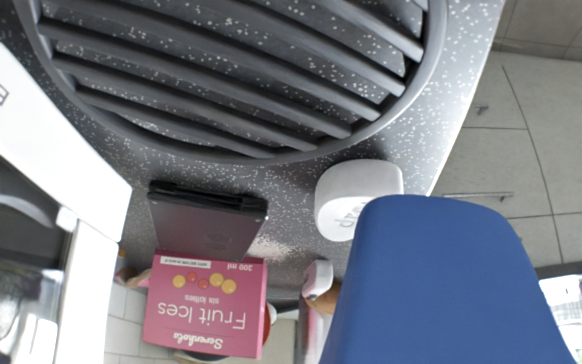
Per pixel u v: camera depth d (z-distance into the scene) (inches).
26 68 6.08
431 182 9.79
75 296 6.72
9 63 4.90
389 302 2.06
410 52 4.91
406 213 2.75
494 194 29.99
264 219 10.94
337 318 2.24
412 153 8.54
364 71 5.35
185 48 5.93
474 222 2.69
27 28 4.36
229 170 9.77
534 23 39.00
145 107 6.59
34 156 5.77
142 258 19.90
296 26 4.73
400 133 7.86
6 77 4.86
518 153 33.62
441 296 2.08
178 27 4.72
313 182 10.14
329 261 16.81
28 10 4.06
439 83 6.33
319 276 16.12
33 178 5.79
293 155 7.62
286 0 5.01
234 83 5.86
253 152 7.61
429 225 2.63
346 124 6.86
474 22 4.93
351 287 2.24
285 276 20.81
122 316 30.80
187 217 11.22
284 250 15.98
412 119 7.38
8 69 4.89
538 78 38.76
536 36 40.90
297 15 5.26
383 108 6.19
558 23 38.03
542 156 32.97
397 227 2.60
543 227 29.03
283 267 18.87
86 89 6.04
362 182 7.90
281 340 39.17
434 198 2.95
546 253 27.65
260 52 5.31
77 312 6.68
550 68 42.82
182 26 4.75
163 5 5.06
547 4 35.87
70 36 4.65
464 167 33.72
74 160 7.15
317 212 9.58
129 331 31.59
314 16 5.26
